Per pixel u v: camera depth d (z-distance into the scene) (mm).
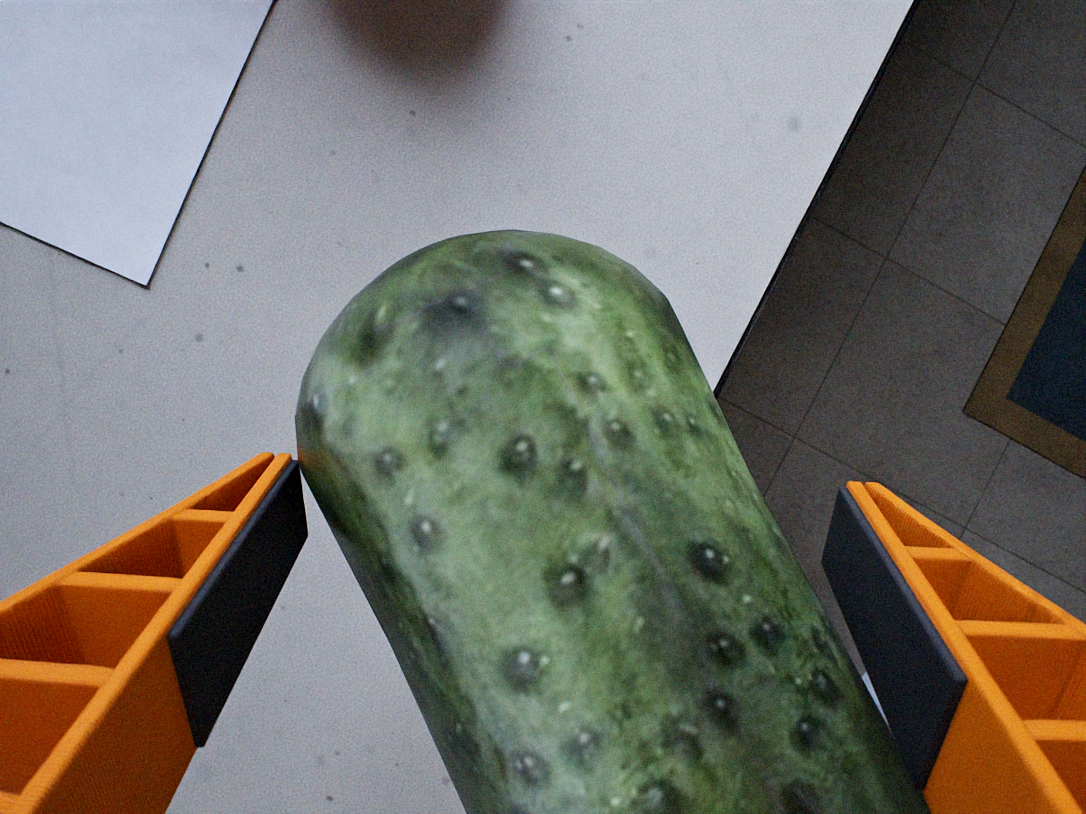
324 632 214
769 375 1138
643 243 215
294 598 213
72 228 207
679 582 83
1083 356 1154
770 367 1138
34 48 205
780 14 215
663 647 81
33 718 65
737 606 84
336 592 214
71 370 209
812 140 216
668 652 81
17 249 208
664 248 215
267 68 209
